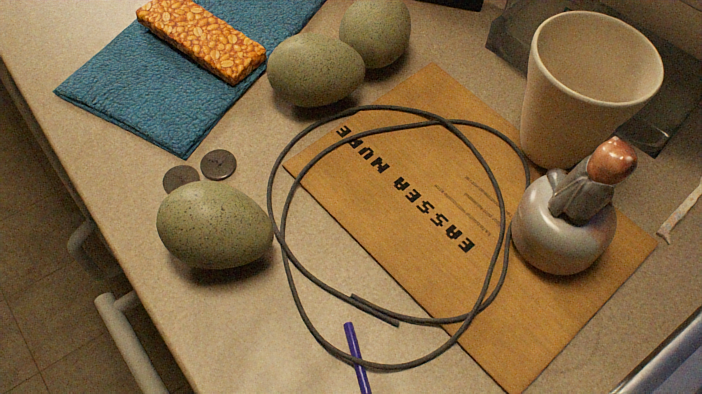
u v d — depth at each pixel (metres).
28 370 1.257
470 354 0.398
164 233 0.391
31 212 1.456
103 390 1.244
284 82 0.468
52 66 0.519
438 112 0.506
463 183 0.470
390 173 0.471
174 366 1.277
